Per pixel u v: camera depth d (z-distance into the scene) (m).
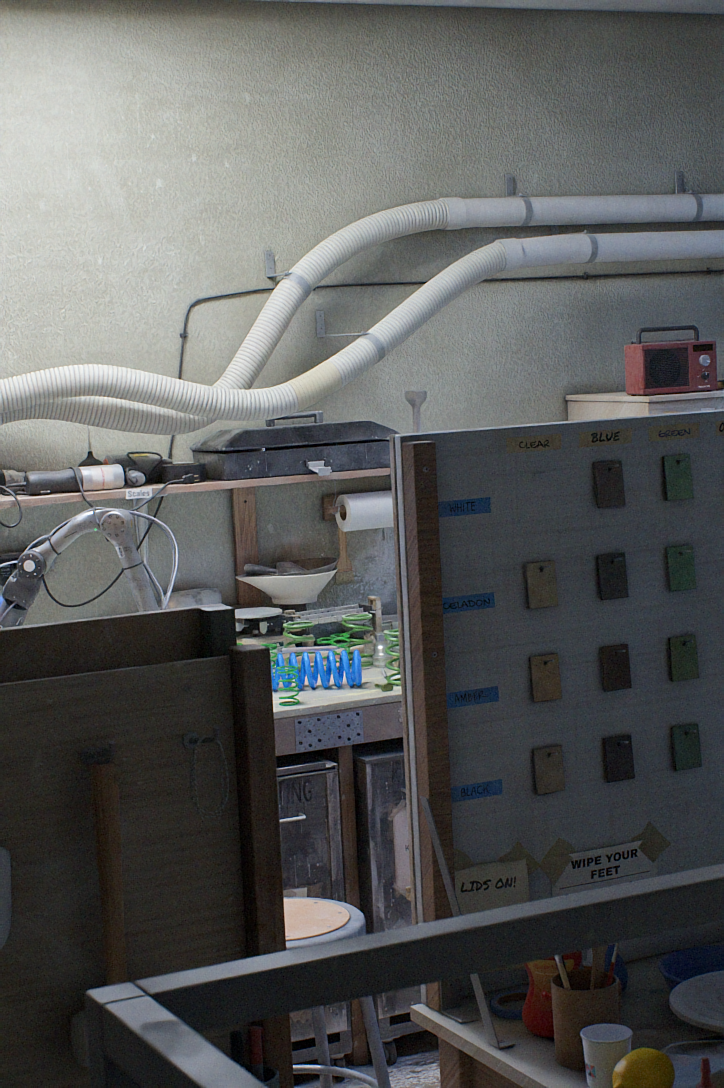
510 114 5.856
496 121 5.837
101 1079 0.972
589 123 5.979
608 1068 2.695
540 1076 2.767
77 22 5.254
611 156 6.022
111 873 2.178
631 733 3.202
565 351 6.003
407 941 1.038
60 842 2.211
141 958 2.265
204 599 5.404
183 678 2.261
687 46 6.114
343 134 5.621
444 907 3.027
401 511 2.993
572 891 3.175
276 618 5.373
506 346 5.910
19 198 5.220
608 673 3.161
